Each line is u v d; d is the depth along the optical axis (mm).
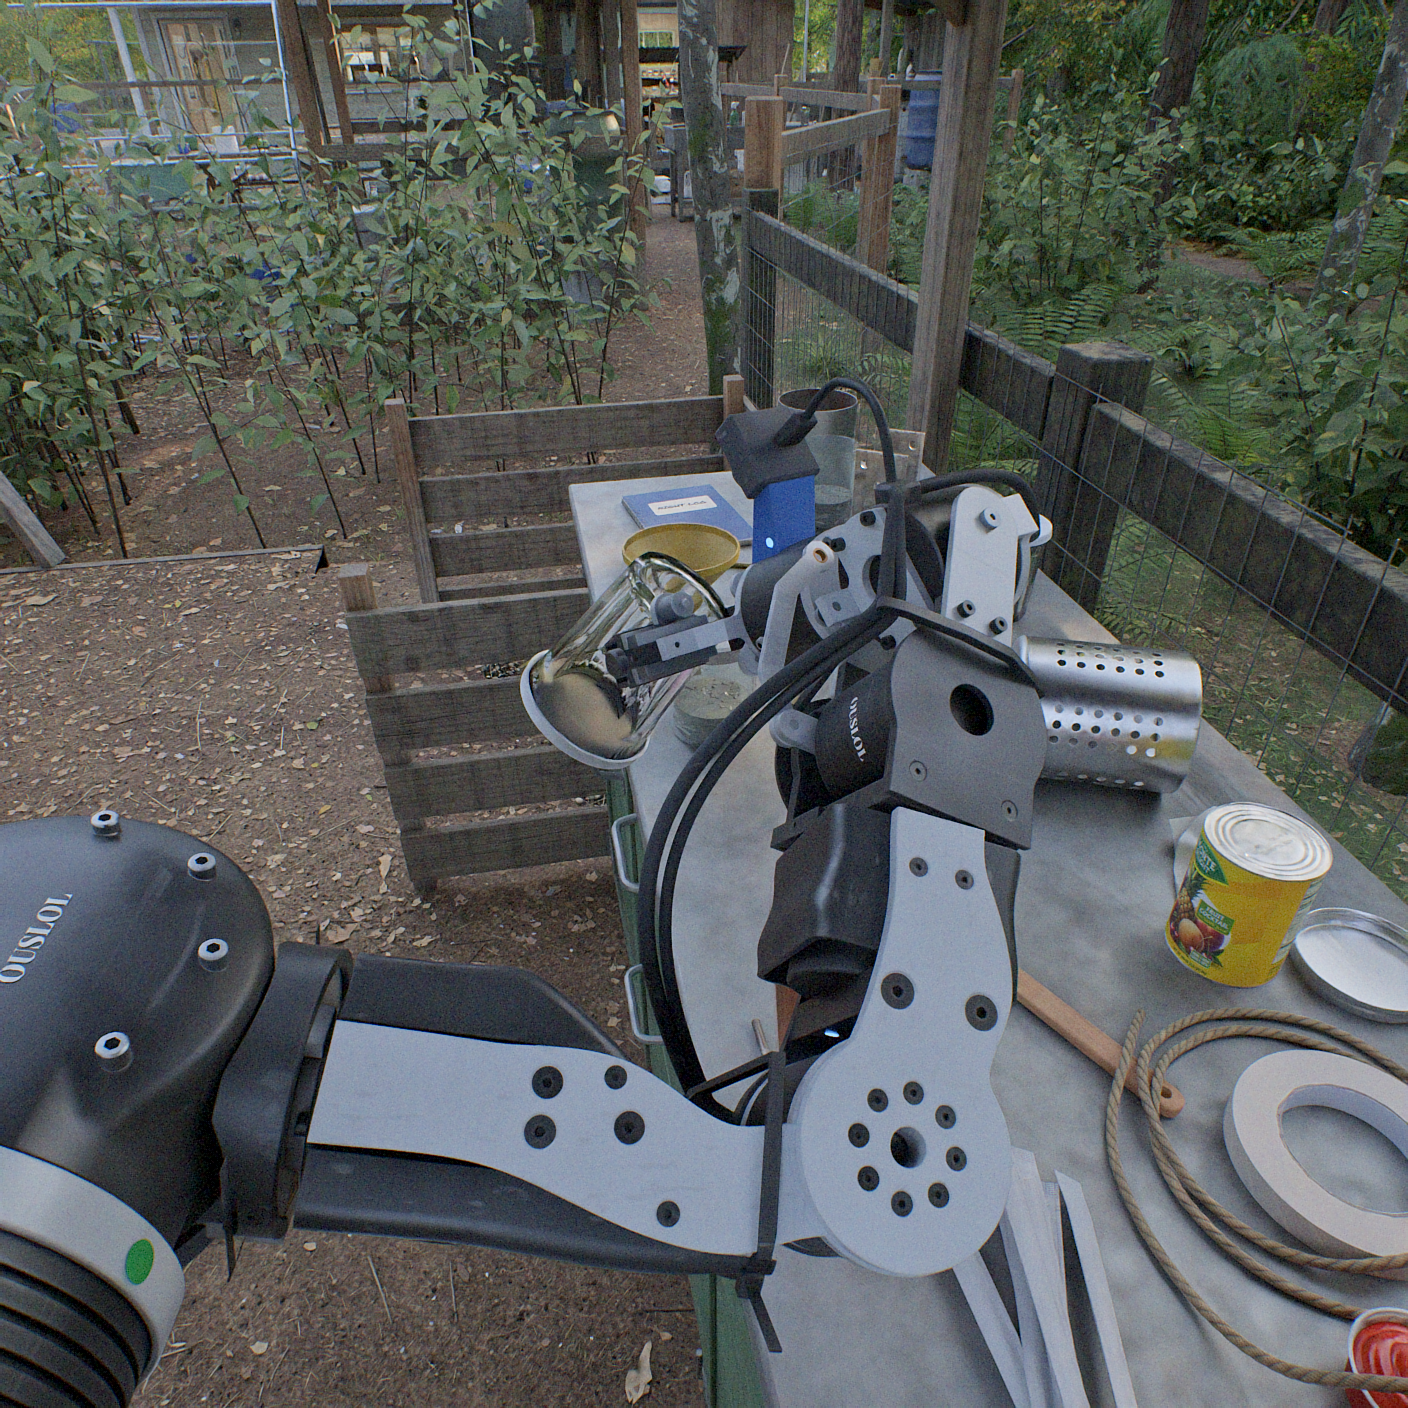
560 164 4607
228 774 2274
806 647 422
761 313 2801
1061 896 725
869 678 332
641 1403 1195
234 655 2735
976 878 284
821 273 2108
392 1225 227
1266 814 646
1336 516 3436
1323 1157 550
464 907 1909
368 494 4108
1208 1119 571
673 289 6971
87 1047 208
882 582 315
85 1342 184
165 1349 1251
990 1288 482
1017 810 308
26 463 3851
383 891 1941
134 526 3911
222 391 5082
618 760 570
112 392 5106
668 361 5333
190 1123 222
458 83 3012
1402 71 4381
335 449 4399
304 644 2776
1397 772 2132
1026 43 17509
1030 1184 517
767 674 357
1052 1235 501
